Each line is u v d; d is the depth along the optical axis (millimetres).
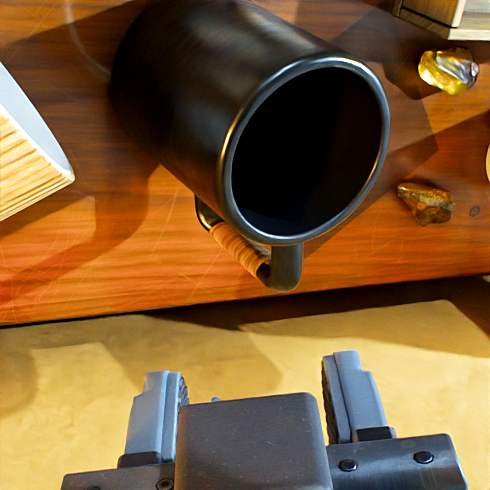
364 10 482
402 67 514
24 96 384
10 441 418
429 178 567
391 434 237
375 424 244
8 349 482
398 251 583
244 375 507
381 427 240
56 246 451
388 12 491
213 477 188
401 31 501
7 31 390
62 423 437
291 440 196
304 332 564
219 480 187
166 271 494
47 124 419
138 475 226
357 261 568
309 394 211
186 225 487
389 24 495
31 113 383
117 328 523
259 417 205
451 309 636
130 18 416
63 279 462
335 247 552
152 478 224
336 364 272
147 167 457
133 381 480
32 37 397
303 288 554
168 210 476
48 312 467
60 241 451
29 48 398
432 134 551
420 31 508
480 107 561
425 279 616
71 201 444
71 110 422
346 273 568
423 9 471
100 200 452
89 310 479
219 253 507
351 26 482
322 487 183
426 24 470
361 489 212
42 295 460
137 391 473
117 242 469
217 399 216
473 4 511
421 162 557
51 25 399
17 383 458
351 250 561
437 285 667
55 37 402
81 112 425
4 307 452
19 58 398
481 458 484
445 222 594
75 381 469
